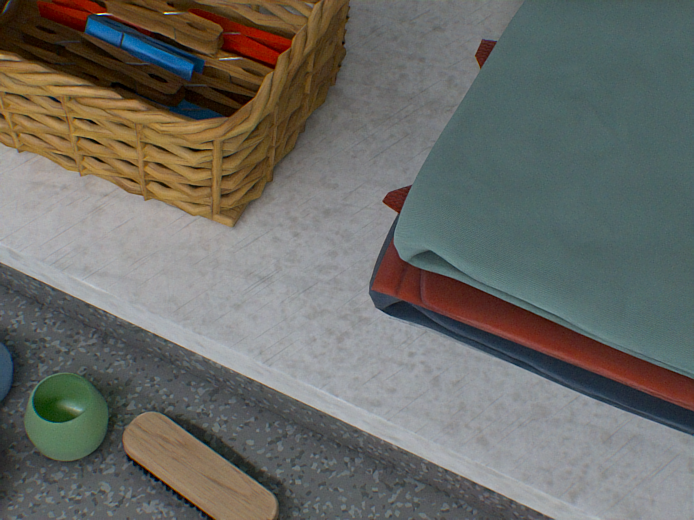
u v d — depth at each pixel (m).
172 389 1.544
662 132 0.798
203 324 0.811
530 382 0.790
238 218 0.849
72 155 0.858
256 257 0.838
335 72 0.897
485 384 0.790
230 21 0.919
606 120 0.802
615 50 0.825
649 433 0.773
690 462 0.763
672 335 0.717
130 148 0.823
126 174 0.839
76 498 1.471
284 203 0.860
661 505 0.749
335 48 0.883
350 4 0.955
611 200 0.770
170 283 0.827
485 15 0.950
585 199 0.769
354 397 0.785
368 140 0.888
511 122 0.800
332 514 1.462
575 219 0.760
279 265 0.834
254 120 0.781
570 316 0.723
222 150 0.795
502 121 0.800
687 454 0.766
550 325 0.744
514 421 0.776
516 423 0.776
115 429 1.516
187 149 0.801
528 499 0.763
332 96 0.909
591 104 0.808
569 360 0.743
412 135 0.891
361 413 0.783
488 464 0.762
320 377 0.792
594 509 0.747
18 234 0.846
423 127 0.895
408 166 0.877
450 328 0.767
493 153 0.784
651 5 0.842
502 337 0.761
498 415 0.779
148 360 1.565
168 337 0.825
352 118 0.898
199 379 1.552
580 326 0.723
